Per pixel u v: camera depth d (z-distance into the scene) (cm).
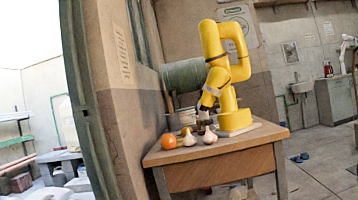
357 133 254.6
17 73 459.1
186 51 306.6
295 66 447.4
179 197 190.6
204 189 258.5
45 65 468.0
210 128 145.8
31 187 391.0
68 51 83.8
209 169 100.1
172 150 107.1
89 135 82.8
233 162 99.7
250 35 302.7
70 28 82.0
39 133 473.0
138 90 131.3
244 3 301.8
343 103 391.3
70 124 381.8
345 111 391.5
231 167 99.8
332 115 392.9
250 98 305.2
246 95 305.3
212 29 104.3
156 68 238.5
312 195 194.5
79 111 84.3
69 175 384.6
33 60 484.4
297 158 298.3
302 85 410.6
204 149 97.6
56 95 464.7
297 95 448.9
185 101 308.5
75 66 82.3
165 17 306.3
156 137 153.6
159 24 306.9
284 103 450.4
